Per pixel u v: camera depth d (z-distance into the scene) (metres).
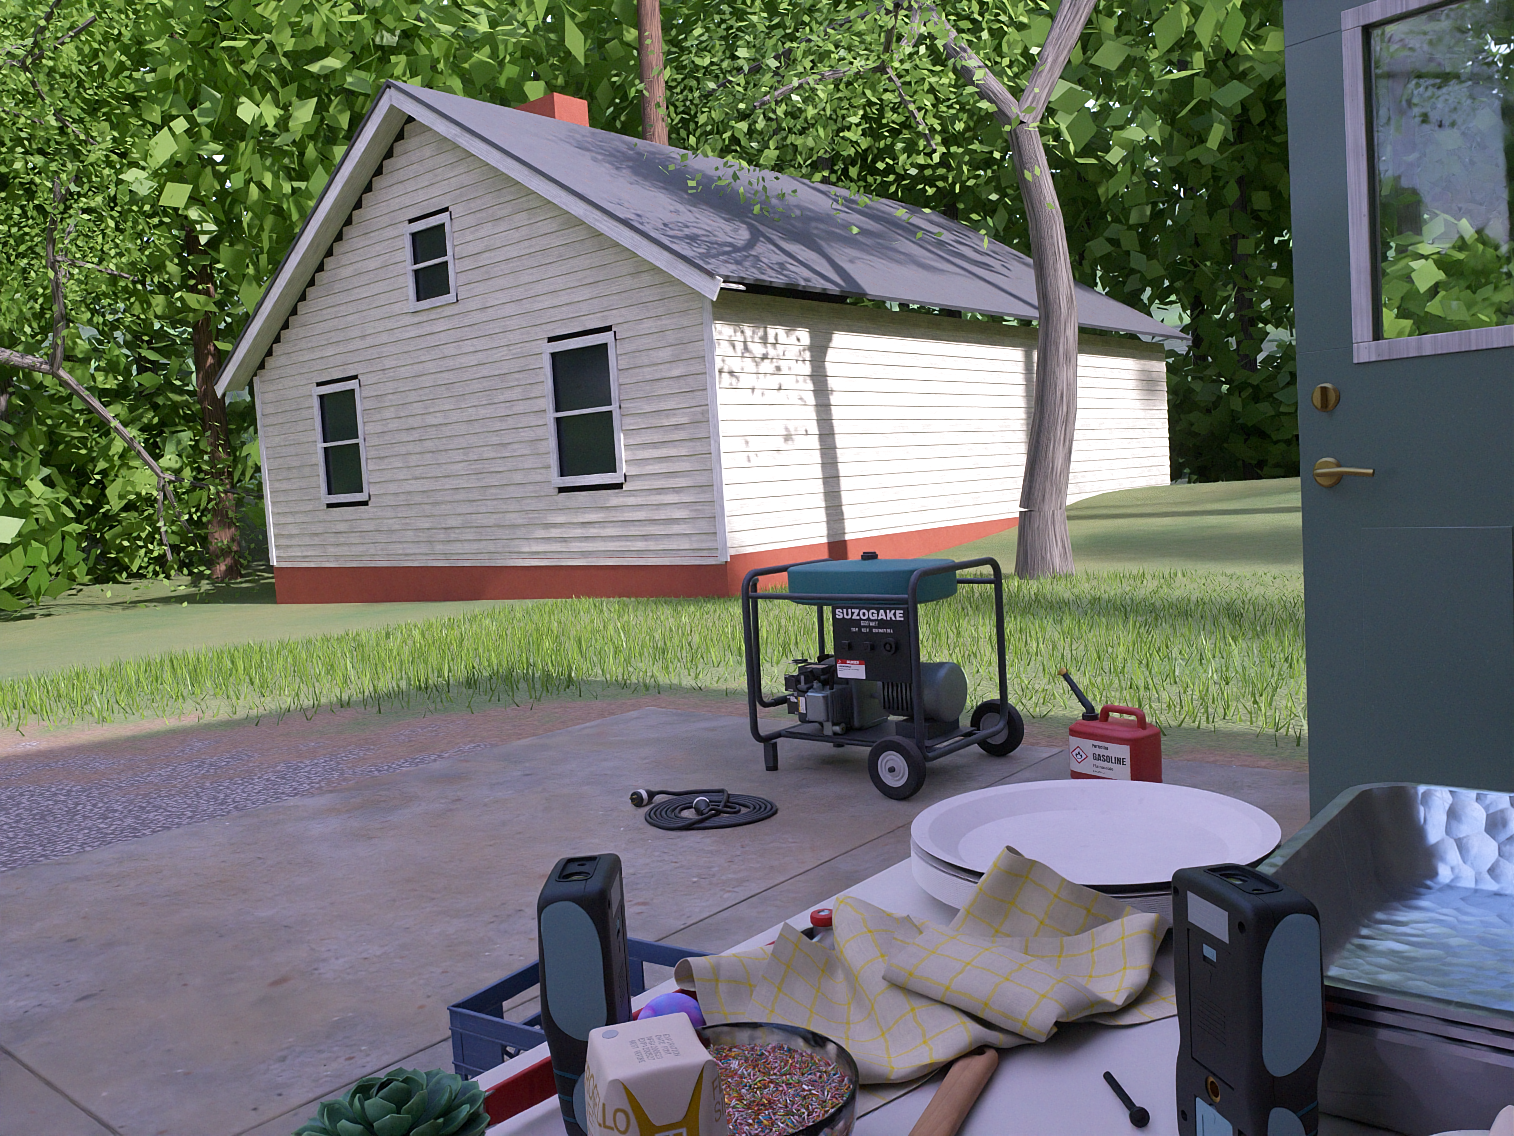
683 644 7.507
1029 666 6.071
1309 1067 0.439
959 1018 0.573
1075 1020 0.597
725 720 5.217
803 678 4.165
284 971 2.676
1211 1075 0.461
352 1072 2.176
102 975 2.711
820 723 4.285
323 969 2.675
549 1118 0.540
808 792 3.936
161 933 2.968
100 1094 2.142
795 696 4.195
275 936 2.902
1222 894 0.446
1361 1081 0.479
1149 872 0.730
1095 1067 0.554
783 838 3.448
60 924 3.076
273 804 4.219
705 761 4.469
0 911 3.207
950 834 0.813
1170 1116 0.508
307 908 3.093
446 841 3.630
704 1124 0.367
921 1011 0.581
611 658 7.095
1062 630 7.147
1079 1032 0.589
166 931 2.980
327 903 3.124
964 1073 0.538
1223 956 0.448
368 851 3.574
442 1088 0.439
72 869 3.564
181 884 3.358
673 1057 0.373
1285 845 0.638
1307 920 0.433
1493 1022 0.432
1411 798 0.729
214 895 3.243
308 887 3.266
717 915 2.865
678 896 3.016
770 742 4.250
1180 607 8.045
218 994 2.567
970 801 0.863
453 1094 0.434
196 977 2.670
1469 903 0.676
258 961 2.745
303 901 3.151
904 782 3.742
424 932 2.871
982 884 0.692
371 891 3.200
